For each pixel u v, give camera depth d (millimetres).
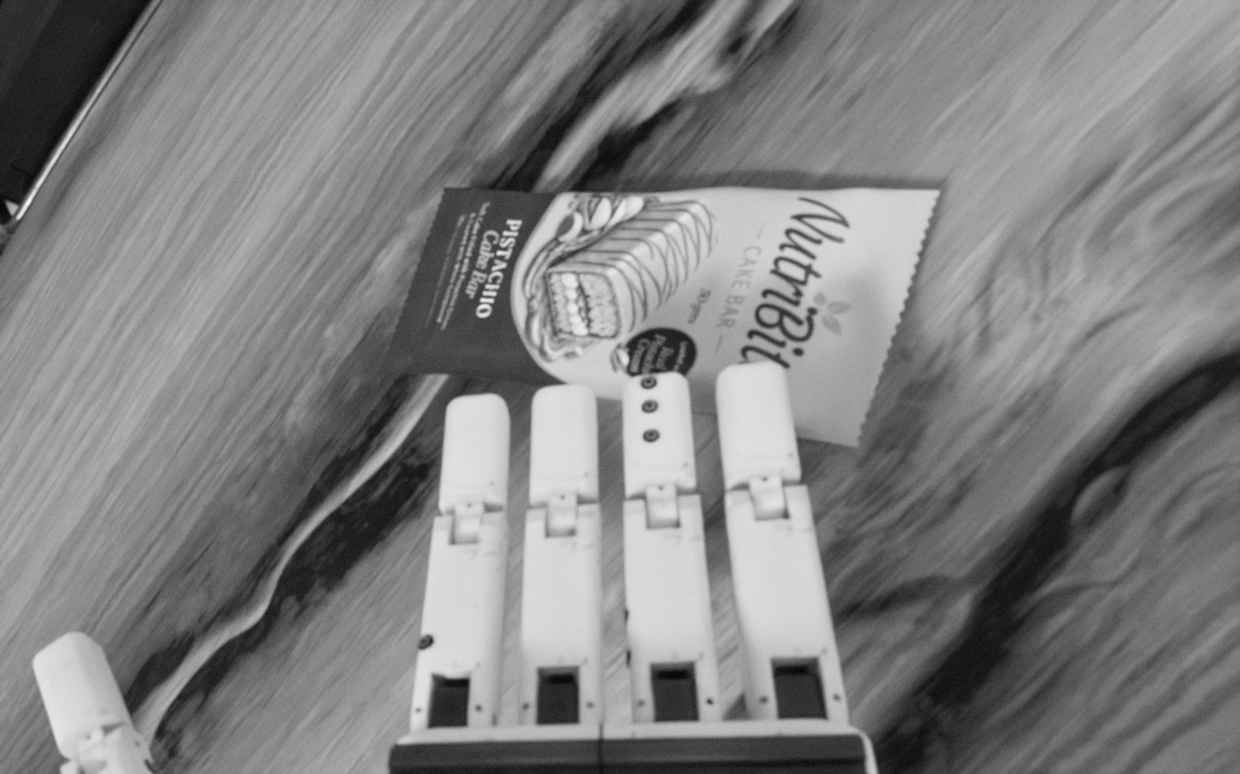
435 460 341
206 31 531
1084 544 207
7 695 504
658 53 315
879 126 258
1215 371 197
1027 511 217
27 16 719
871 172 258
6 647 516
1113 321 211
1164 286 206
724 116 293
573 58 339
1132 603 199
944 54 250
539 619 164
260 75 477
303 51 457
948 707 220
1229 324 197
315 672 358
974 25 246
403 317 345
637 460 180
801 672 157
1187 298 203
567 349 282
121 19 736
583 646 159
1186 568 193
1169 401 201
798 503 166
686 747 132
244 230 452
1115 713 197
